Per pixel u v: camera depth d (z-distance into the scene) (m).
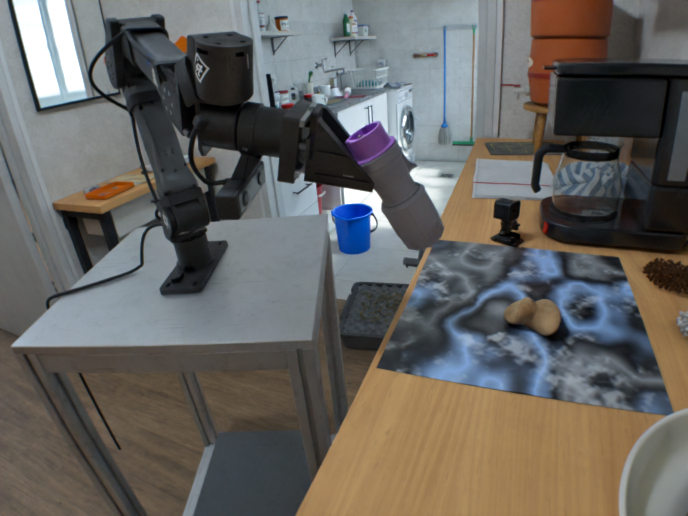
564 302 0.560
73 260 1.700
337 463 0.369
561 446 0.359
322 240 0.829
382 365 0.483
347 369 1.751
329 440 0.675
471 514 0.312
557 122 0.637
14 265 1.736
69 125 1.616
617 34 1.243
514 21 1.347
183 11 1.784
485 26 1.429
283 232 0.880
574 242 0.709
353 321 1.933
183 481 1.297
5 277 1.833
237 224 0.942
